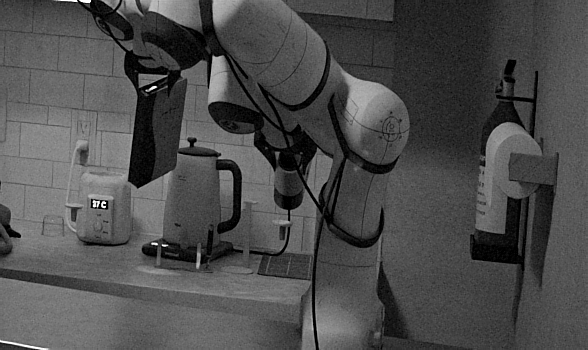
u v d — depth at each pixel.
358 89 2.191
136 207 3.482
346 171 2.202
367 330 2.203
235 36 2.123
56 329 2.316
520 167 2.594
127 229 3.325
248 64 2.151
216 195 3.273
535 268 2.871
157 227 3.480
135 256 3.193
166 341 2.315
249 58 2.141
